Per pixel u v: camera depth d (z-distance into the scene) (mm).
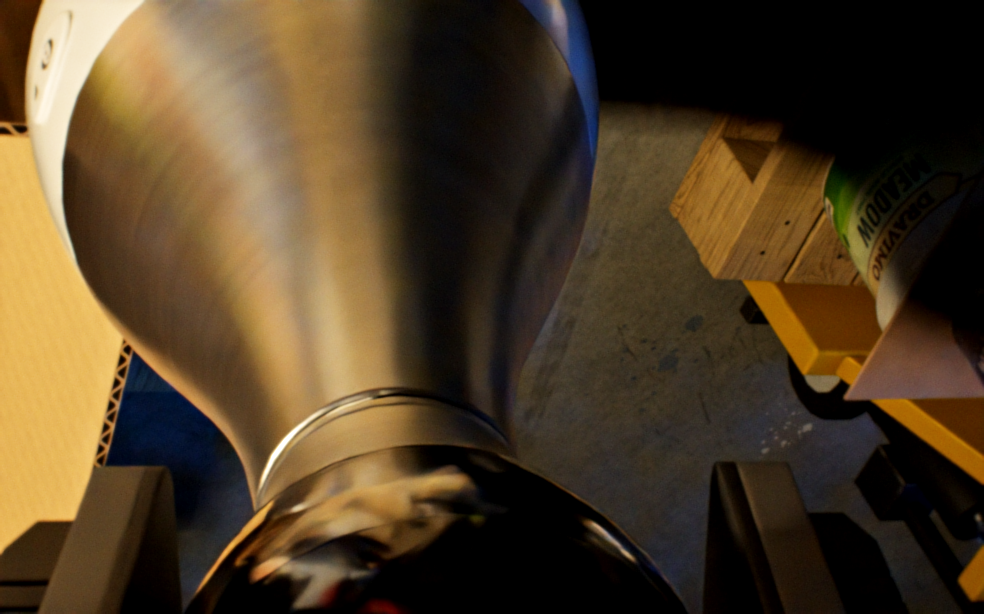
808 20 2126
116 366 416
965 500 2309
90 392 433
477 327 213
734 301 2485
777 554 148
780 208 2158
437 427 183
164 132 242
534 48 264
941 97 2072
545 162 253
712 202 2216
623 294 2391
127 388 932
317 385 196
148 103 246
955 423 2219
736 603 154
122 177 247
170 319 235
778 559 148
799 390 2540
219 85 240
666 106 2174
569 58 276
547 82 263
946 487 2334
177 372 241
